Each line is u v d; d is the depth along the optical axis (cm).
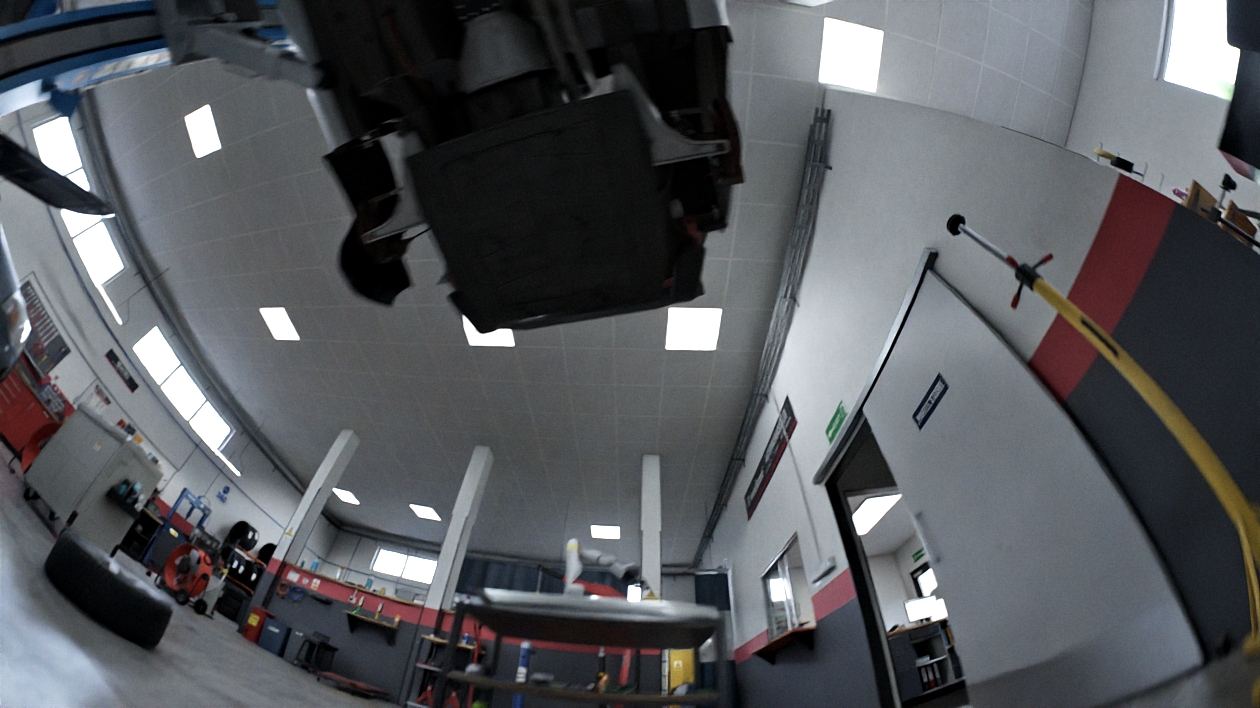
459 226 146.3
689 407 517.8
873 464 318.6
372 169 155.0
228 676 93.5
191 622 163.8
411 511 796.5
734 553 547.1
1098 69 170.7
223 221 358.9
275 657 250.5
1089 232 76.6
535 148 127.8
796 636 264.1
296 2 87.9
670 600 824.9
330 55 104.1
